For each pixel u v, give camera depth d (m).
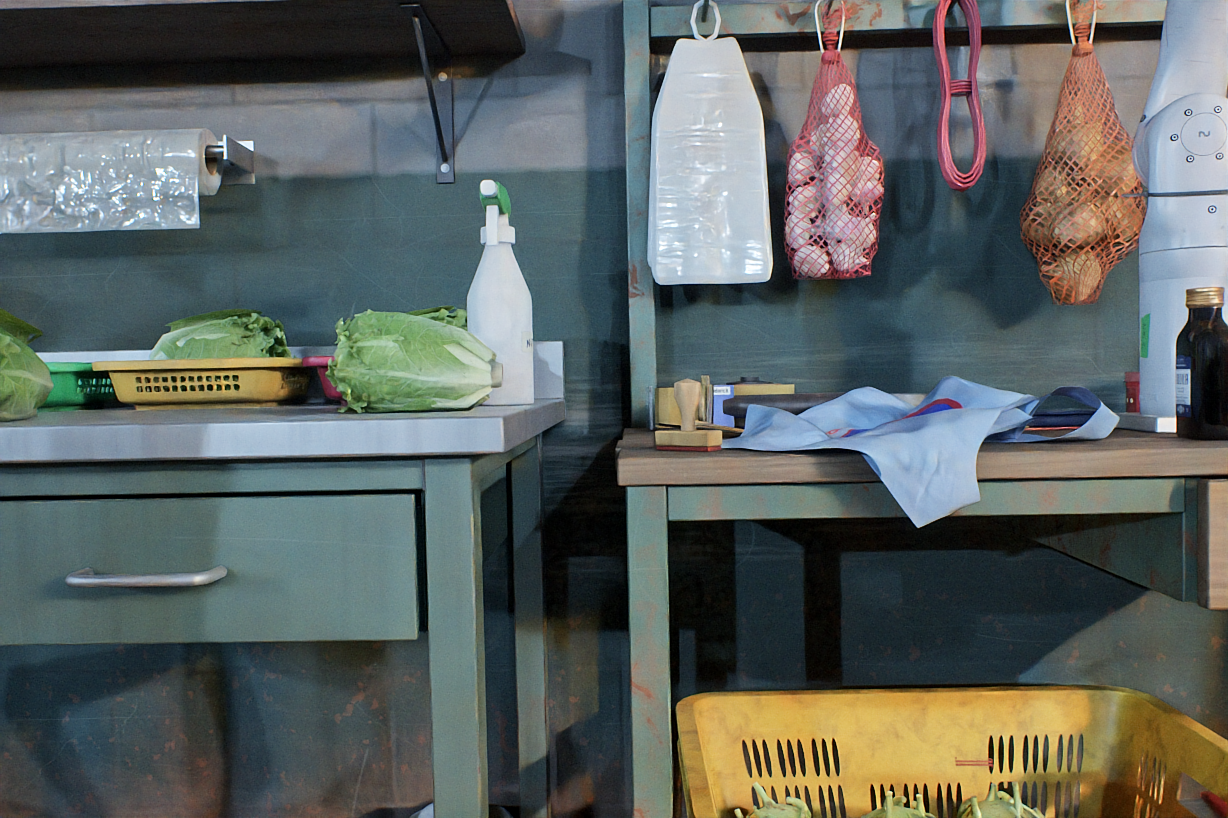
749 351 1.395
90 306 1.419
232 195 1.408
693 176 1.281
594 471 1.407
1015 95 1.373
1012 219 1.379
